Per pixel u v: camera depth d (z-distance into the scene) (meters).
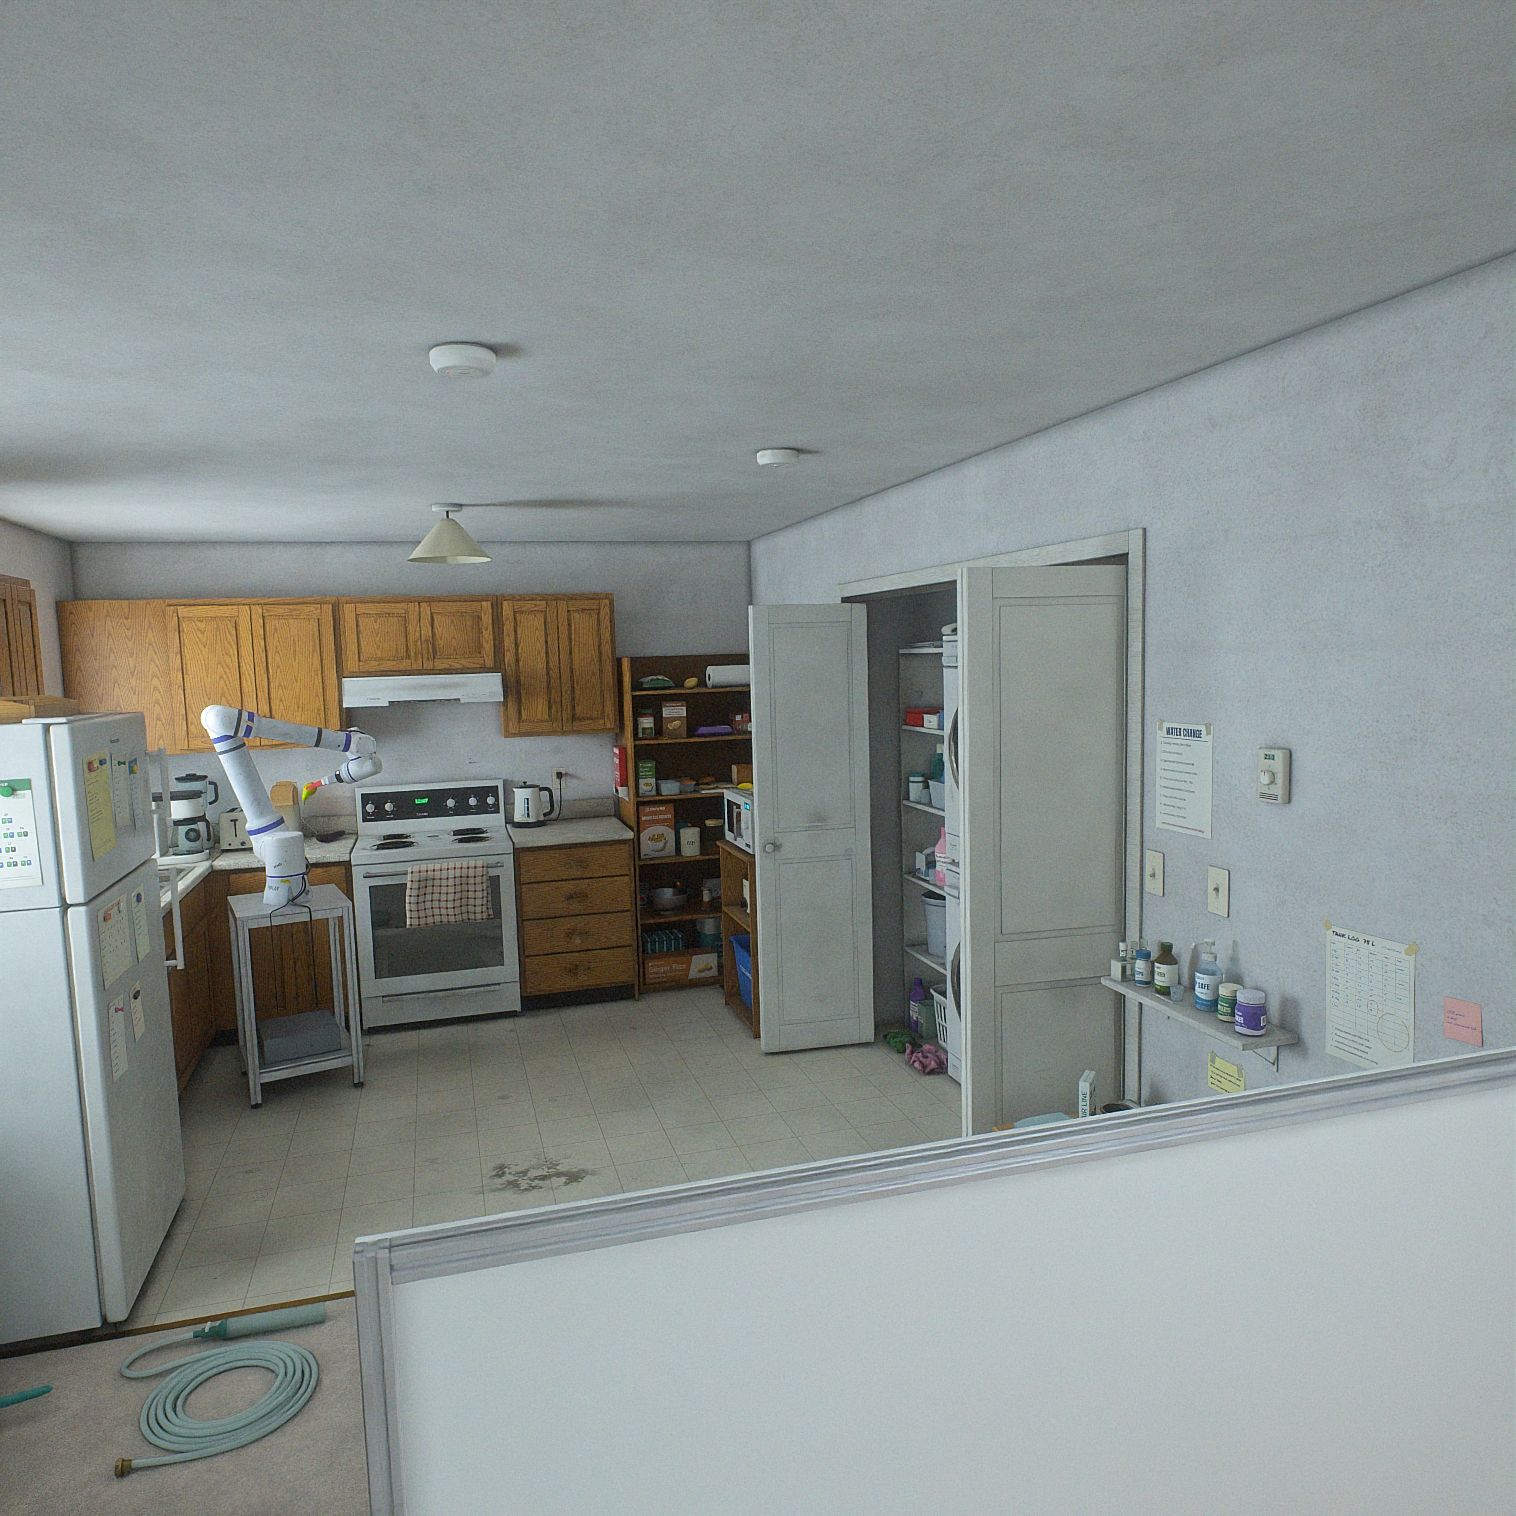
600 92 1.222
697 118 1.288
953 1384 0.761
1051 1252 0.773
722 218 1.587
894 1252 0.738
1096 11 1.094
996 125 1.328
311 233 1.597
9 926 2.797
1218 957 2.633
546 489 4.086
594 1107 4.372
